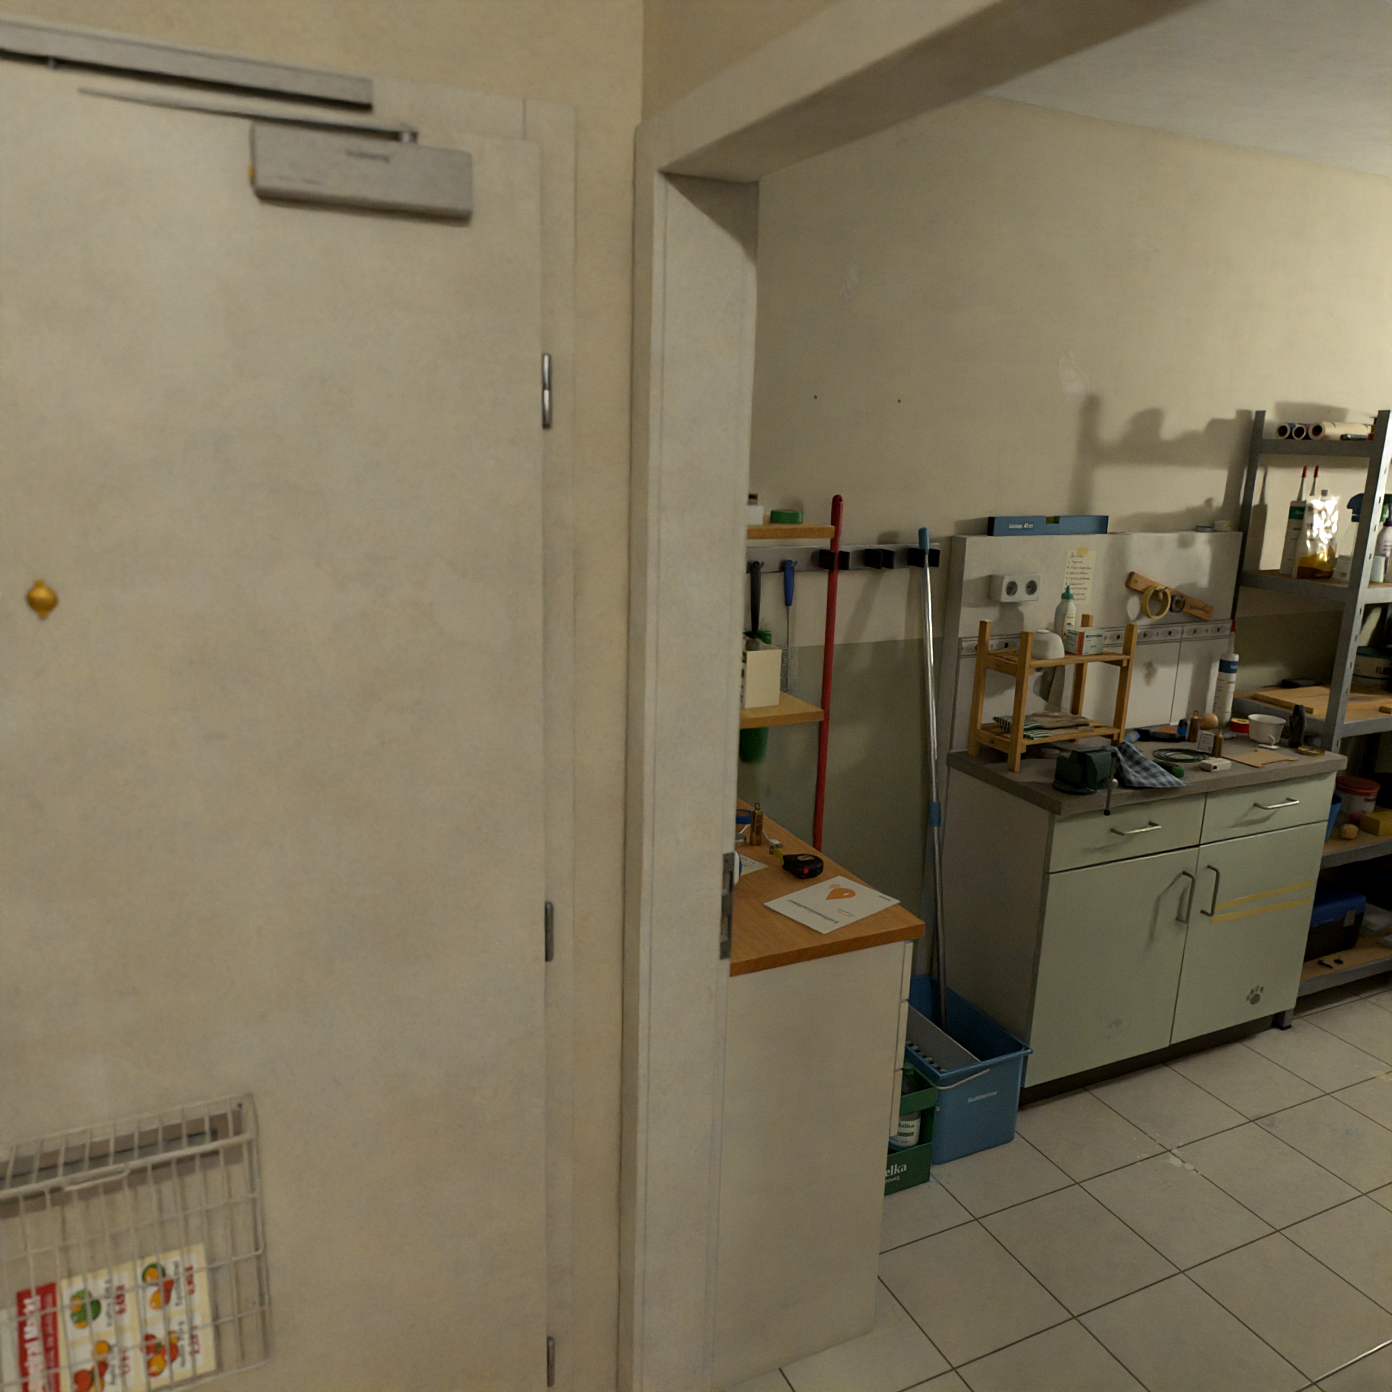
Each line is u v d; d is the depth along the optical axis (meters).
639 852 1.512
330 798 1.343
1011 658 2.732
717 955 1.597
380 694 1.340
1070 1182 2.546
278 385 1.213
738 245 1.363
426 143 1.222
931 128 2.525
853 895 2.010
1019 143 2.637
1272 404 3.216
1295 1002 3.153
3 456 1.117
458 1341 1.607
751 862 2.156
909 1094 2.438
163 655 1.225
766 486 2.551
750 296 1.399
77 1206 1.228
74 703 1.197
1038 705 2.987
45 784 1.203
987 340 2.727
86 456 1.149
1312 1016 3.323
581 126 1.329
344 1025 1.418
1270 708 3.195
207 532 1.215
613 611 1.493
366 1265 1.512
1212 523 3.220
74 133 1.082
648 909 1.527
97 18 1.101
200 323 1.166
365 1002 1.423
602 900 1.588
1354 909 3.412
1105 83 2.461
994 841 2.754
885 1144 2.005
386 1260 1.523
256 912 1.335
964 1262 2.289
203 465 1.199
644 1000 1.559
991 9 0.775
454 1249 1.568
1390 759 3.881
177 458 1.186
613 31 1.320
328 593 1.286
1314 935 3.347
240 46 1.159
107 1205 1.337
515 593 1.385
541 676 1.426
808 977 1.834
